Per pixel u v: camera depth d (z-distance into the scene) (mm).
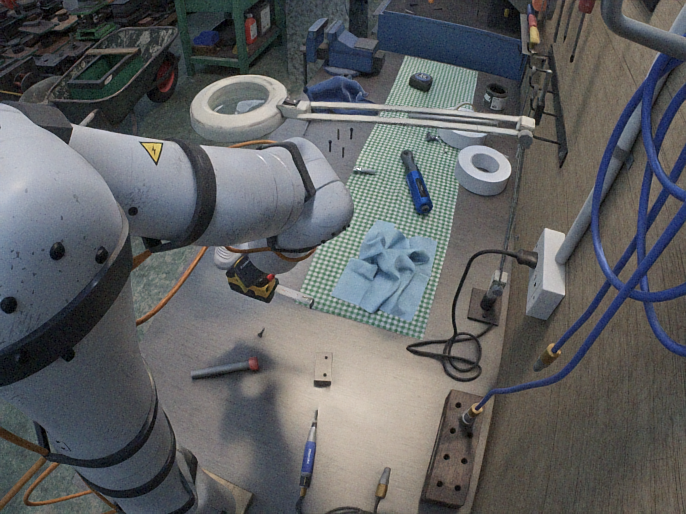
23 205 104
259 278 615
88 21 3013
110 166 216
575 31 777
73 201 122
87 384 168
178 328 907
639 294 292
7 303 106
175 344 884
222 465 740
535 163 1008
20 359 118
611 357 388
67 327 134
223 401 816
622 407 333
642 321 343
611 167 467
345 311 943
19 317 114
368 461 756
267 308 944
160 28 2408
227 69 3157
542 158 939
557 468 424
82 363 157
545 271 613
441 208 1128
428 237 1069
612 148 330
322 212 399
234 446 764
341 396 832
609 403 361
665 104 363
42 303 121
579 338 491
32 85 2569
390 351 891
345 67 1496
